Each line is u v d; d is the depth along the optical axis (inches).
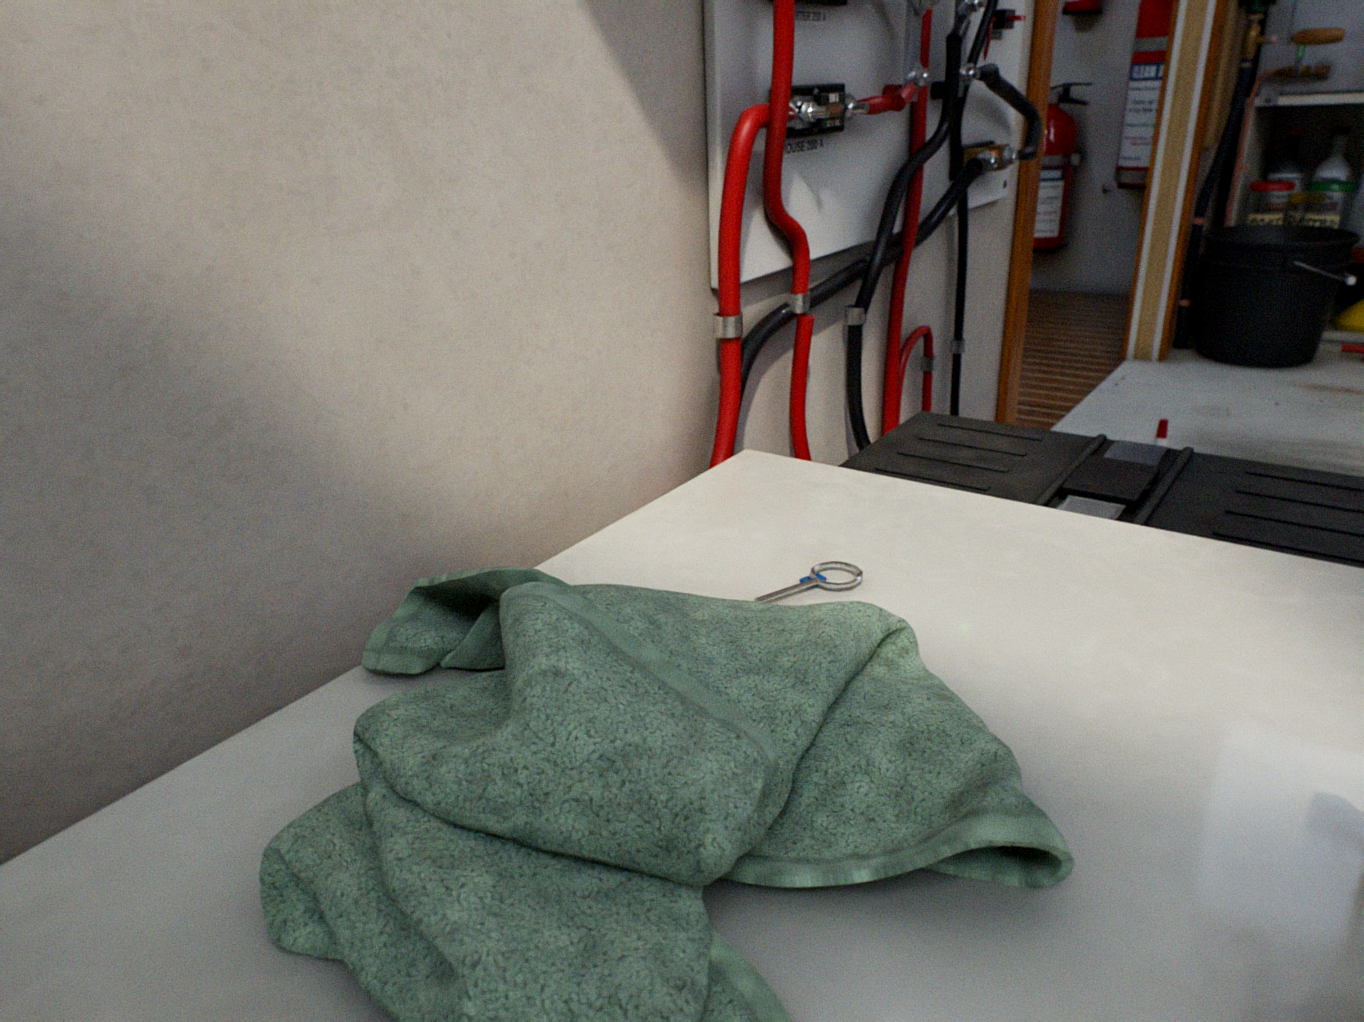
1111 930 11.30
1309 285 75.92
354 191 17.55
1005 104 41.18
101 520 15.14
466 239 19.82
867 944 11.24
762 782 11.43
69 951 11.67
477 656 16.41
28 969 11.46
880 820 12.27
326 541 18.53
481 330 20.63
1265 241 83.76
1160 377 78.40
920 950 11.14
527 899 10.74
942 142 34.12
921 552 20.35
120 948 11.67
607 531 21.95
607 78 22.21
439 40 18.38
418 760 11.86
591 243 22.86
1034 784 13.63
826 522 21.92
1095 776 13.74
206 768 14.72
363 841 11.97
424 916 10.25
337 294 17.68
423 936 10.91
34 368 13.99
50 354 14.12
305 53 16.32
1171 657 16.40
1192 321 92.49
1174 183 77.34
